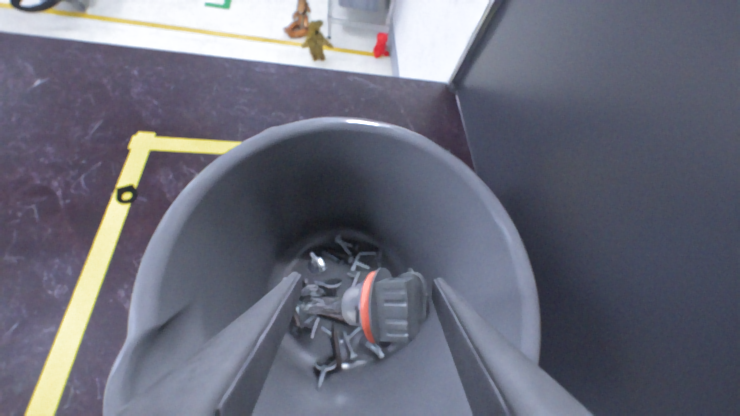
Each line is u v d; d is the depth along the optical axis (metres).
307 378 0.357
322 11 2.035
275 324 0.088
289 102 0.600
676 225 0.258
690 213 0.248
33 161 0.451
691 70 0.250
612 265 0.314
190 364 0.065
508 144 0.499
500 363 0.070
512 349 0.076
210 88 0.579
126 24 1.643
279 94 0.605
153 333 0.187
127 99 0.533
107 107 0.517
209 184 0.235
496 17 0.545
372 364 0.396
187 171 0.489
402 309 0.098
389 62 1.912
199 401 0.056
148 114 0.526
